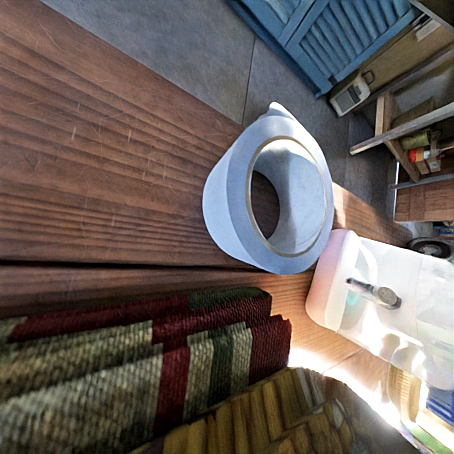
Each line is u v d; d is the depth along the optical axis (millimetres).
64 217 71
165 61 566
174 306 86
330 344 195
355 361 233
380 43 731
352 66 835
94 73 76
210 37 659
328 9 658
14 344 54
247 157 71
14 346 54
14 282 64
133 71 85
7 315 63
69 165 72
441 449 553
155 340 60
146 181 88
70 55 72
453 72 1061
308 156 97
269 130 78
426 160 1431
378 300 133
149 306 81
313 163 100
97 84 77
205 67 647
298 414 61
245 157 71
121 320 73
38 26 67
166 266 100
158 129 92
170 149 95
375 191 1658
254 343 71
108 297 80
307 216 117
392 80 1161
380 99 1196
